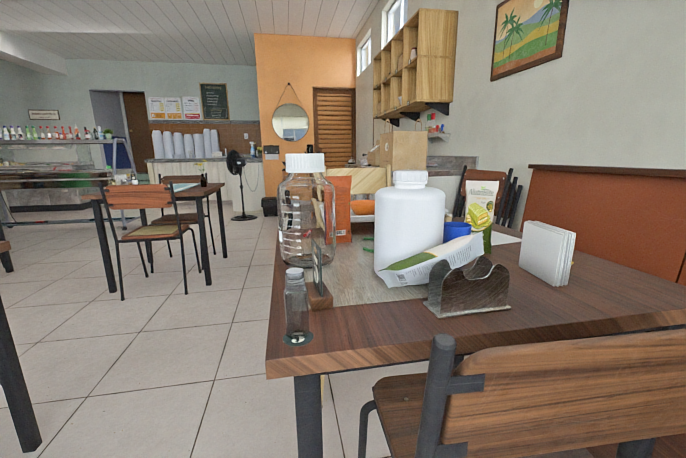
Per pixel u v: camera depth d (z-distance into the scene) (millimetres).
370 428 1195
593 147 1302
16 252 3454
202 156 6747
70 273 2815
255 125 6987
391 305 554
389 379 799
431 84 2290
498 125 1868
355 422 1222
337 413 1265
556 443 375
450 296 509
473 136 2120
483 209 804
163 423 1227
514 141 1746
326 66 5213
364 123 4929
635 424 382
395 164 1986
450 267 546
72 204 6087
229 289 2443
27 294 2394
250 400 1337
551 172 1463
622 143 1190
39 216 5532
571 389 338
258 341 1759
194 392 1386
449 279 501
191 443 1141
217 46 5498
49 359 1623
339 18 4415
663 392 363
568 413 354
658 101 1069
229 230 4351
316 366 426
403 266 553
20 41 5062
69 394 1382
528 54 1588
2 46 4726
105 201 2117
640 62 1116
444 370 294
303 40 5062
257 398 1348
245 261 3080
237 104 6831
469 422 337
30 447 1109
